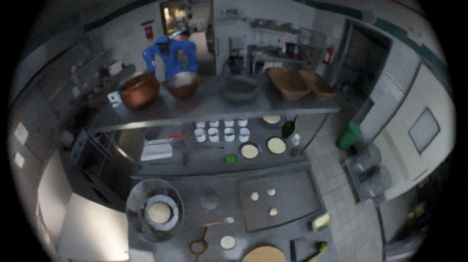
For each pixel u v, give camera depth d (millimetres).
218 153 925
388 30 512
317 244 454
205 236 549
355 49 2594
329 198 1322
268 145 959
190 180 782
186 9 7916
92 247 261
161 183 663
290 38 2599
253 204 682
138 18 1747
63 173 339
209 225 590
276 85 508
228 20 2235
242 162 878
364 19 852
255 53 2408
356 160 1337
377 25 673
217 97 540
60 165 364
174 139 998
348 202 1208
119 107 514
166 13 3613
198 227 584
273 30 2453
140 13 1675
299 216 605
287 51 2531
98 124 434
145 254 397
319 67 2535
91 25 1104
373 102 1261
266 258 429
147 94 450
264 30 2455
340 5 1190
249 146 953
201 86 601
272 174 814
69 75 968
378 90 1115
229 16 1988
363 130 1536
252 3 1954
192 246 431
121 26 1719
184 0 5393
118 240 569
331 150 1858
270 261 413
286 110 494
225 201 699
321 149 1885
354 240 761
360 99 3124
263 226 588
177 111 483
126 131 2108
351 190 1322
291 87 609
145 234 449
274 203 679
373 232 683
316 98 538
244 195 722
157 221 542
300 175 793
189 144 937
